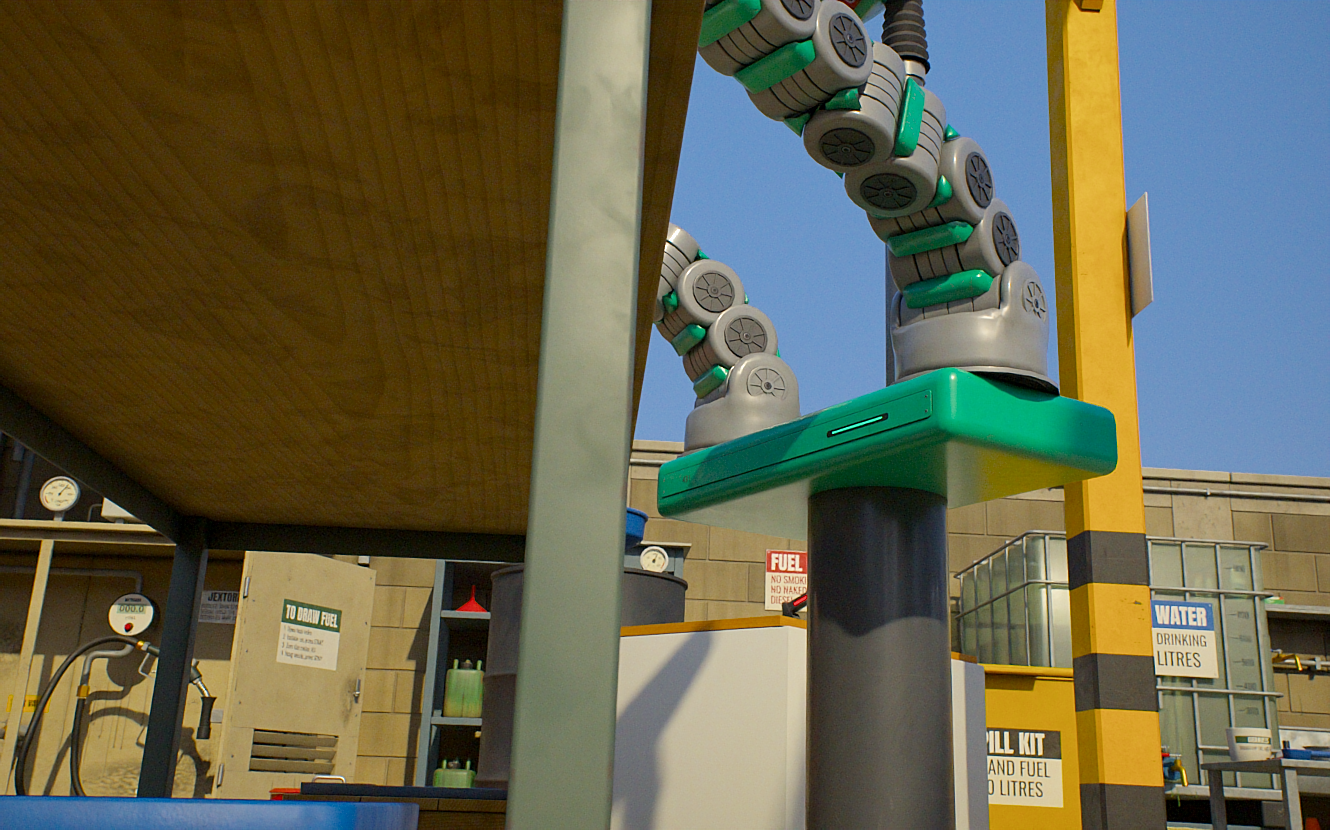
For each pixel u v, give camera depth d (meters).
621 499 0.490
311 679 5.365
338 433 1.429
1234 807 5.593
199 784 5.370
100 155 0.825
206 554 1.891
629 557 6.187
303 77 0.725
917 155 1.399
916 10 1.892
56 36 0.698
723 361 1.824
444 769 5.958
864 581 1.579
